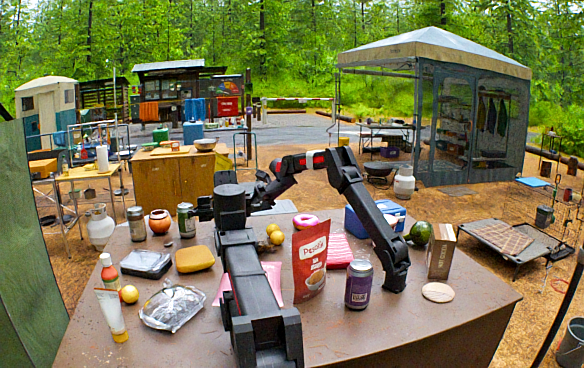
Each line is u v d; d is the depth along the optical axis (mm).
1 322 525
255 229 1293
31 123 5932
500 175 5490
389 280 871
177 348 661
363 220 924
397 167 6433
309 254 822
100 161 2745
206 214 754
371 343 684
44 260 770
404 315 771
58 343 735
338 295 874
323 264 865
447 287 847
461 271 948
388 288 886
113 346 637
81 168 3006
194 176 2922
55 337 727
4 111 624
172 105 12412
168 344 671
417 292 864
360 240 1193
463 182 5277
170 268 996
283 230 1285
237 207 639
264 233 1258
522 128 5340
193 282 927
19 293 591
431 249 929
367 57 5854
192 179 2925
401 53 4756
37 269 706
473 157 5402
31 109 5900
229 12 29728
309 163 1073
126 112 14999
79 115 5866
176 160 2843
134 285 889
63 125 5754
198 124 3853
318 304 837
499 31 20748
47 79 5388
